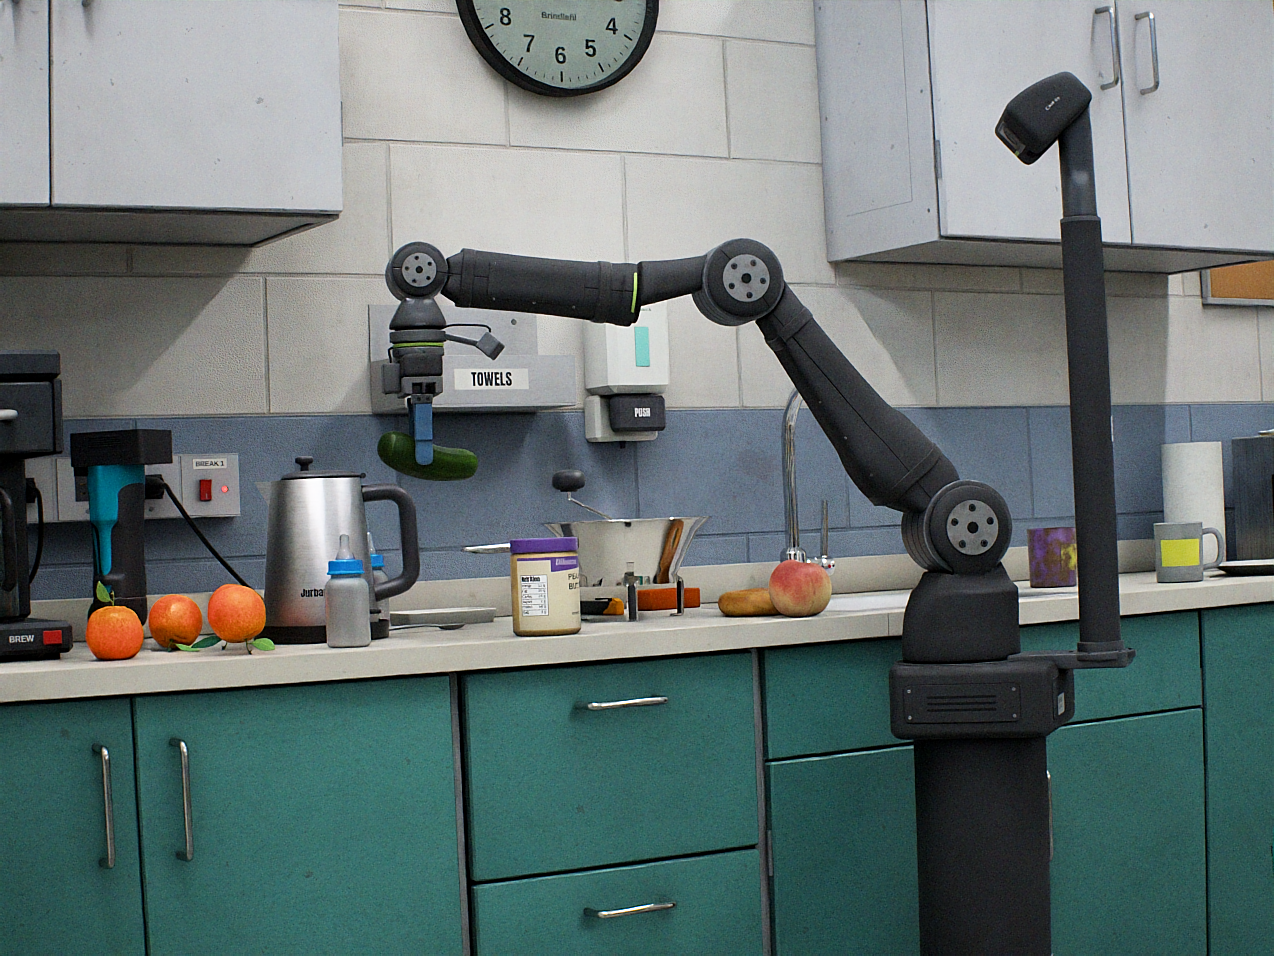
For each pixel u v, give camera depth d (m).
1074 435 2.735
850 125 3.583
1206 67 3.698
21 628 2.532
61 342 2.991
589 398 3.392
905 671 2.713
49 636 2.545
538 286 2.682
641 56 3.445
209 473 3.048
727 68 3.574
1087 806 3.129
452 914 2.610
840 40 3.600
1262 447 3.954
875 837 2.933
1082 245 2.725
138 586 2.727
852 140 3.580
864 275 3.696
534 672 2.684
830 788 2.898
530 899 2.666
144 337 3.053
